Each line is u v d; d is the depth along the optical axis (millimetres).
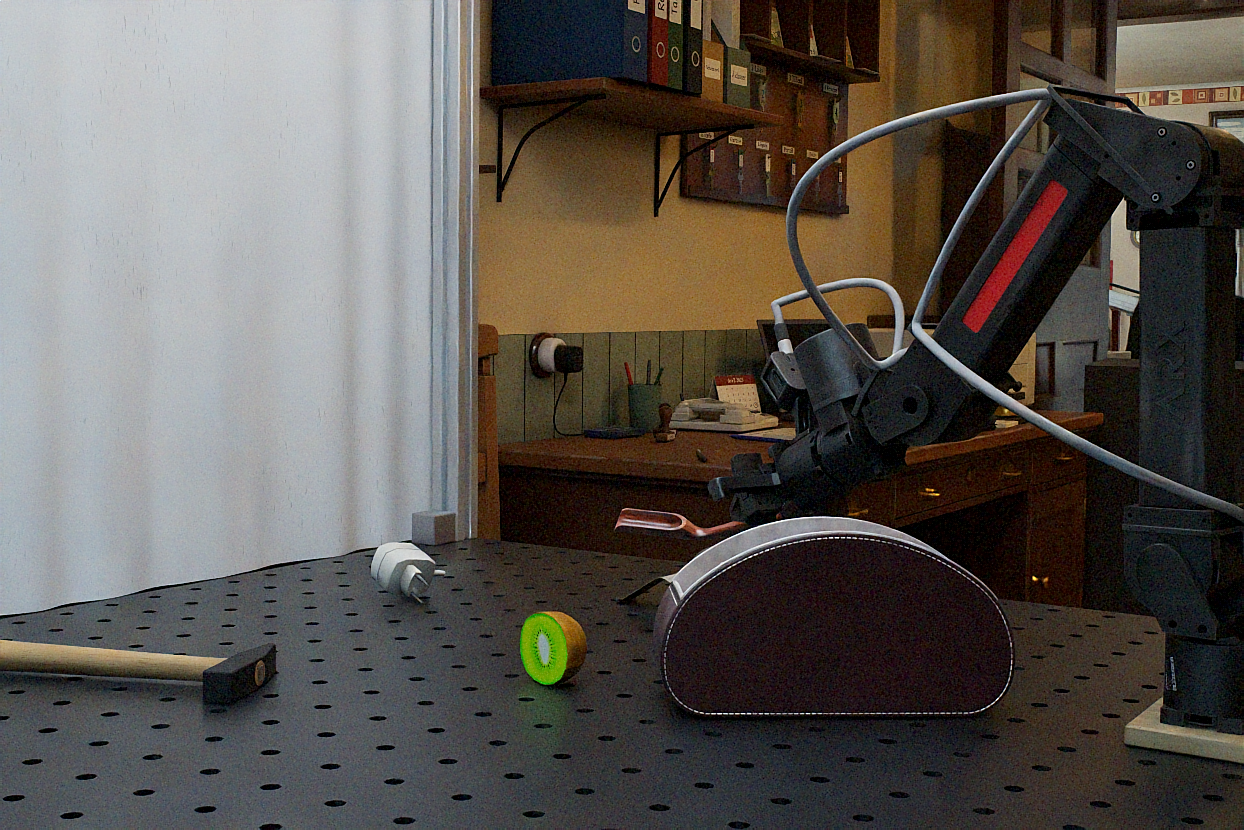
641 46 2694
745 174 3590
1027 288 1105
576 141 3056
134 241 1526
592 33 2682
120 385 1513
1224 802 924
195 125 1579
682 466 2592
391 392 1841
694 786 952
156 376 1560
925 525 3660
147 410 1552
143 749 1010
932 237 4585
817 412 1234
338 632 1369
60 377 1461
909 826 878
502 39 2786
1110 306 7459
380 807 902
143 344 1544
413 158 1860
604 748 1025
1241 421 3875
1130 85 10763
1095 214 1088
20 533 1428
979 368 1137
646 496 2663
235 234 1631
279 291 1696
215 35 1592
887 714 1103
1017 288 1108
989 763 1000
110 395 1501
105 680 1189
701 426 3199
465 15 1847
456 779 956
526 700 1155
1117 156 1031
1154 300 1039
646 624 1417
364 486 1821
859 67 3986
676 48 2788
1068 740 1054
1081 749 1033
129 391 1526
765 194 3675
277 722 1084
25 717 1082
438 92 1861
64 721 1074
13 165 1403
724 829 871
